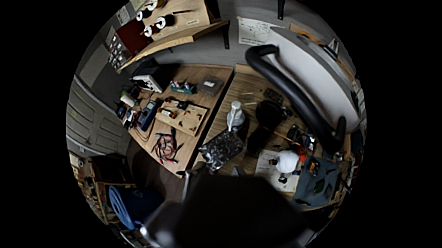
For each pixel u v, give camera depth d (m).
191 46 0.421
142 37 0.220
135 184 1.062
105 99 0.710
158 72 0.421
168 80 0.516
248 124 0.357
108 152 0.886
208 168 0.252
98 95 0.543
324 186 0.156
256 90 0.411
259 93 0.402
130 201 0.444
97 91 0.498
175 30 0.216
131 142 1.406
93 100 0.462
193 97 0.452
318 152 0.243
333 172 0.157
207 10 0.130
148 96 0.543
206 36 0.337
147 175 1.112
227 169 0.308
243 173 0.093
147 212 0.532
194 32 0.150
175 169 0.333
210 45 0.388
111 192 0.341
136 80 0.464
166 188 1.010
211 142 0.245
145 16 0.099
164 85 0.504
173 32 0.225
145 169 1.155
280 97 0.373
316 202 0.137
